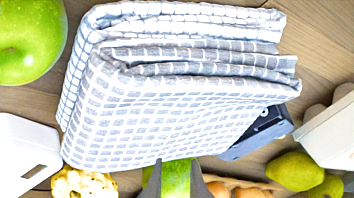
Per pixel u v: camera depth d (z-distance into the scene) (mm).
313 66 469
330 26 411
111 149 368
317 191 780
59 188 487
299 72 473
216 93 320
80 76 333
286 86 338
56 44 250
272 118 483
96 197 486
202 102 337
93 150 365
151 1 322
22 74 257
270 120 484
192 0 337
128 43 296
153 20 321
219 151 448
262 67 341
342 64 481
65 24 255
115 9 309
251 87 325
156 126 354
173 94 307
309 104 548
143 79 288
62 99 372
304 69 470
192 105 336
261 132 498
